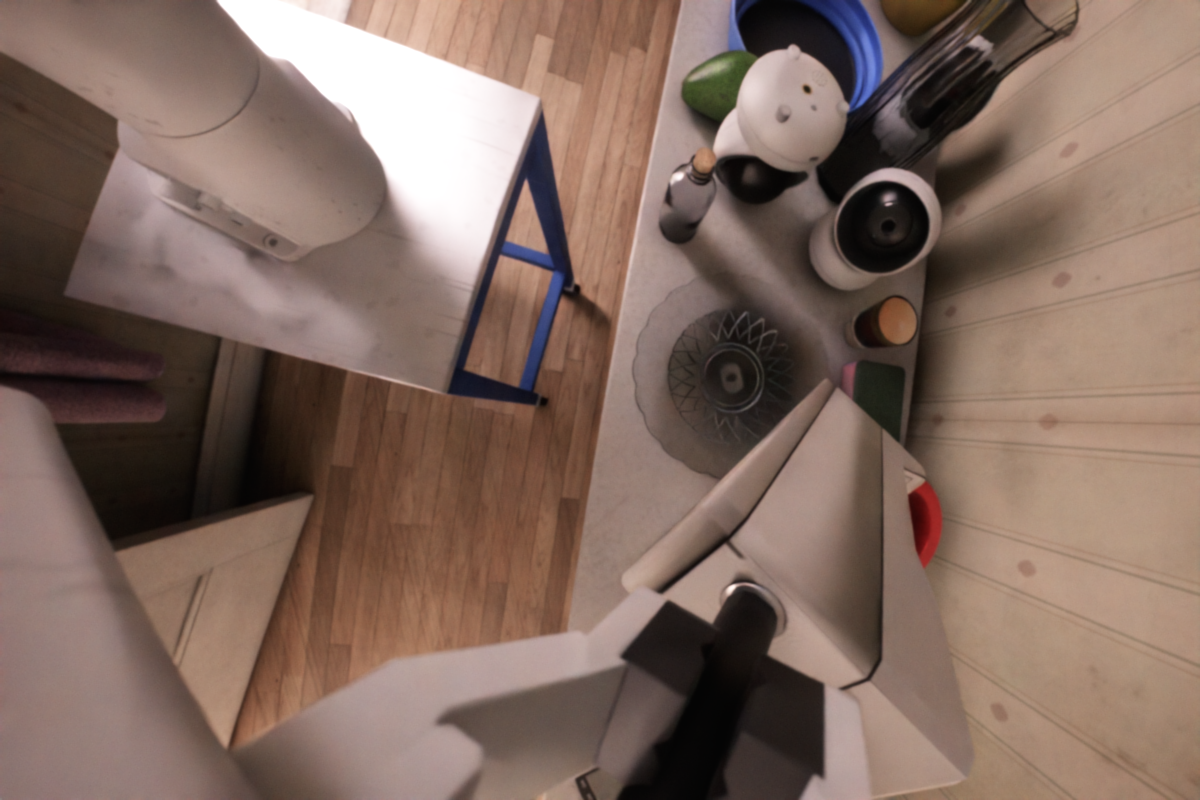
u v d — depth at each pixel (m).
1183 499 0.205
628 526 0.336
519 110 0.400
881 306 0.333
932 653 0.082
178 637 0.638
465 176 0.388
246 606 0.783
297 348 0.350
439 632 0.998
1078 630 0.244
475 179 0.391
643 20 1.118
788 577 0.073
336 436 0.927
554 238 0.706
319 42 0.347
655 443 0.342
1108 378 0.253
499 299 1.028
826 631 0.070
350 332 0.362
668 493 0.345
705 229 0.351
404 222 0.373
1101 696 0.224
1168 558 0.207
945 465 0.377
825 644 0.070
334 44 0.350
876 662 0.070
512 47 1.020
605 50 1.089
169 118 0.203
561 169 1.064
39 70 0.159
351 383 0.935
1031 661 0.268
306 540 0.910
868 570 0.091
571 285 0.989
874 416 0.367
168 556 0.567
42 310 0.474
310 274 0.352
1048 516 0.277
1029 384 0.308
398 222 0.372
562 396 1.076
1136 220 0.246
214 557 0.660
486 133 0.392
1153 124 0.240
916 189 0.267
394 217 0.371
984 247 0.368
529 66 1.034
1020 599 0.285
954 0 0.358
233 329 0.335
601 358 1.103
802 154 0.255
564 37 1.057
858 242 0.321
